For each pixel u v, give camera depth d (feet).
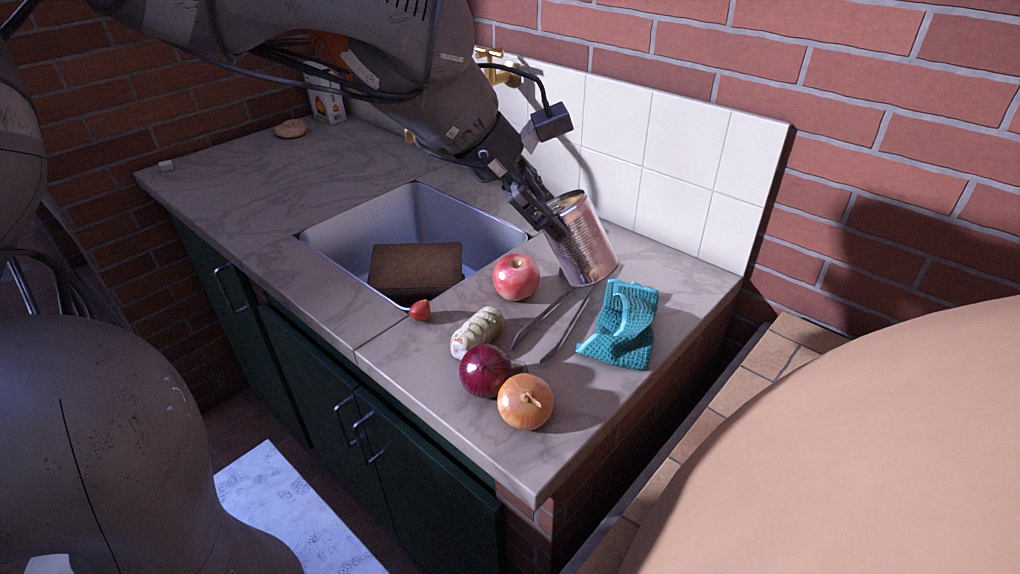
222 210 4.119
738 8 2.736
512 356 2.893
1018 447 0.986
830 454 1.248
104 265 4.837
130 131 4.566
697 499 1.542
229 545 1.739
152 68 4.498
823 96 2.668
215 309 5.324
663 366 2.887
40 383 1.112
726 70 2.923
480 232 4.204
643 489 2.353
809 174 2.890
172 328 5.548
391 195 4.366
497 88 4.053
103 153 4.486
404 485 3.749
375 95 1.751
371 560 2.215
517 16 3.675
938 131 2.423
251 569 1.836
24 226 1.312
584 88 3.536
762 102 2.877
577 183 3.970
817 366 1.715
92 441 1.142
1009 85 2.189
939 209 2.563
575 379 2.763
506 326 3.077
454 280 3.943
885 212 2.728
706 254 3.514
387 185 4.405
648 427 3.187
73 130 4.272
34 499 1.090
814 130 2.770
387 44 1.571
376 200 4.273
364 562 2.209
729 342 3.785
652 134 3.361
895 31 2.356
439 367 2.835
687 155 3.269
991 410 1.082
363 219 4.255
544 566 2.923
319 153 4.895
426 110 1.849
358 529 5.151
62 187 4.371
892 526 1.018
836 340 3.059
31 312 1.783
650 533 1.700
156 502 1.298
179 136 4.865
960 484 0.996
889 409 1.247
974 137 2.346
